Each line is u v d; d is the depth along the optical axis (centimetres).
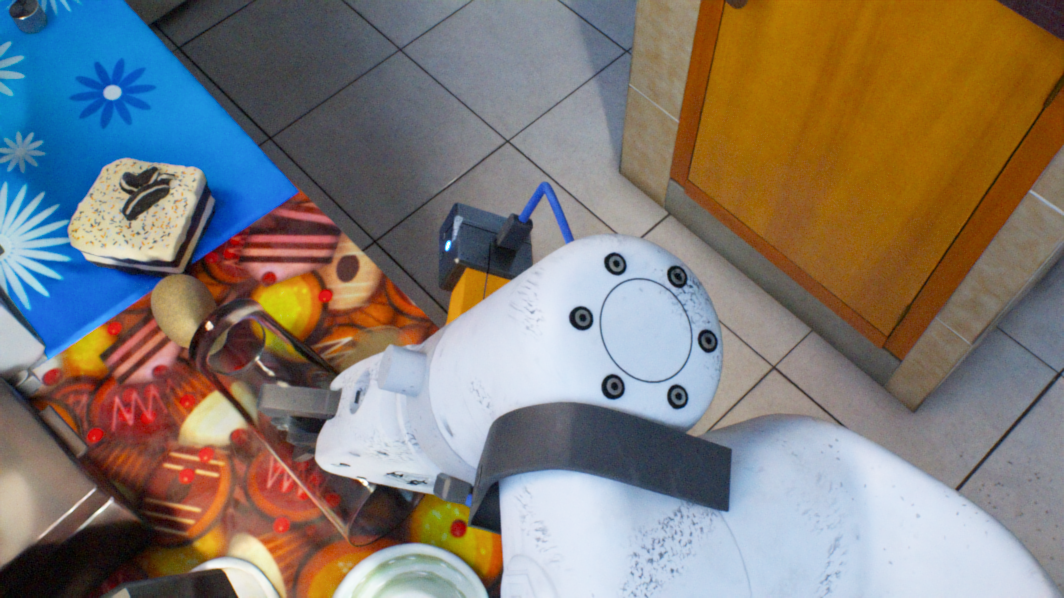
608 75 187.0
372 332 67.0
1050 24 83.7
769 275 158.1
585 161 177.2
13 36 81.9
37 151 75.8
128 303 68.8
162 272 68.6
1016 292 117.6
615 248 31.8
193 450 63.2
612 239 32.1
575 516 29.2
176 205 67.8
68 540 53.6
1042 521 142.3
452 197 174.3
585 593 28.5
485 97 185.4
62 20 82.6
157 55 80.3
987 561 28.9
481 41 192.5
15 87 79.1
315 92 187.5
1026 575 27.5
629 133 164.0
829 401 152.7
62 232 71.9
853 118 120.4
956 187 114.4
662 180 165.4
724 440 33.4
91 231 66.9
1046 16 83.6
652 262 32.0
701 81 139.4
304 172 178.3
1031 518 142.6
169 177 68.0
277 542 60.1
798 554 30.9
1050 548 140.4
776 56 124.1
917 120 112.5
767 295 162.3
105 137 76.2
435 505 60.9
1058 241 107.6
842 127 123.0
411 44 192.7
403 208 173.5
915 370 143.7
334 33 194.9
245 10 198.9
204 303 64.2
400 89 187.1
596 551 28.6
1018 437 148.7
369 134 182.0
